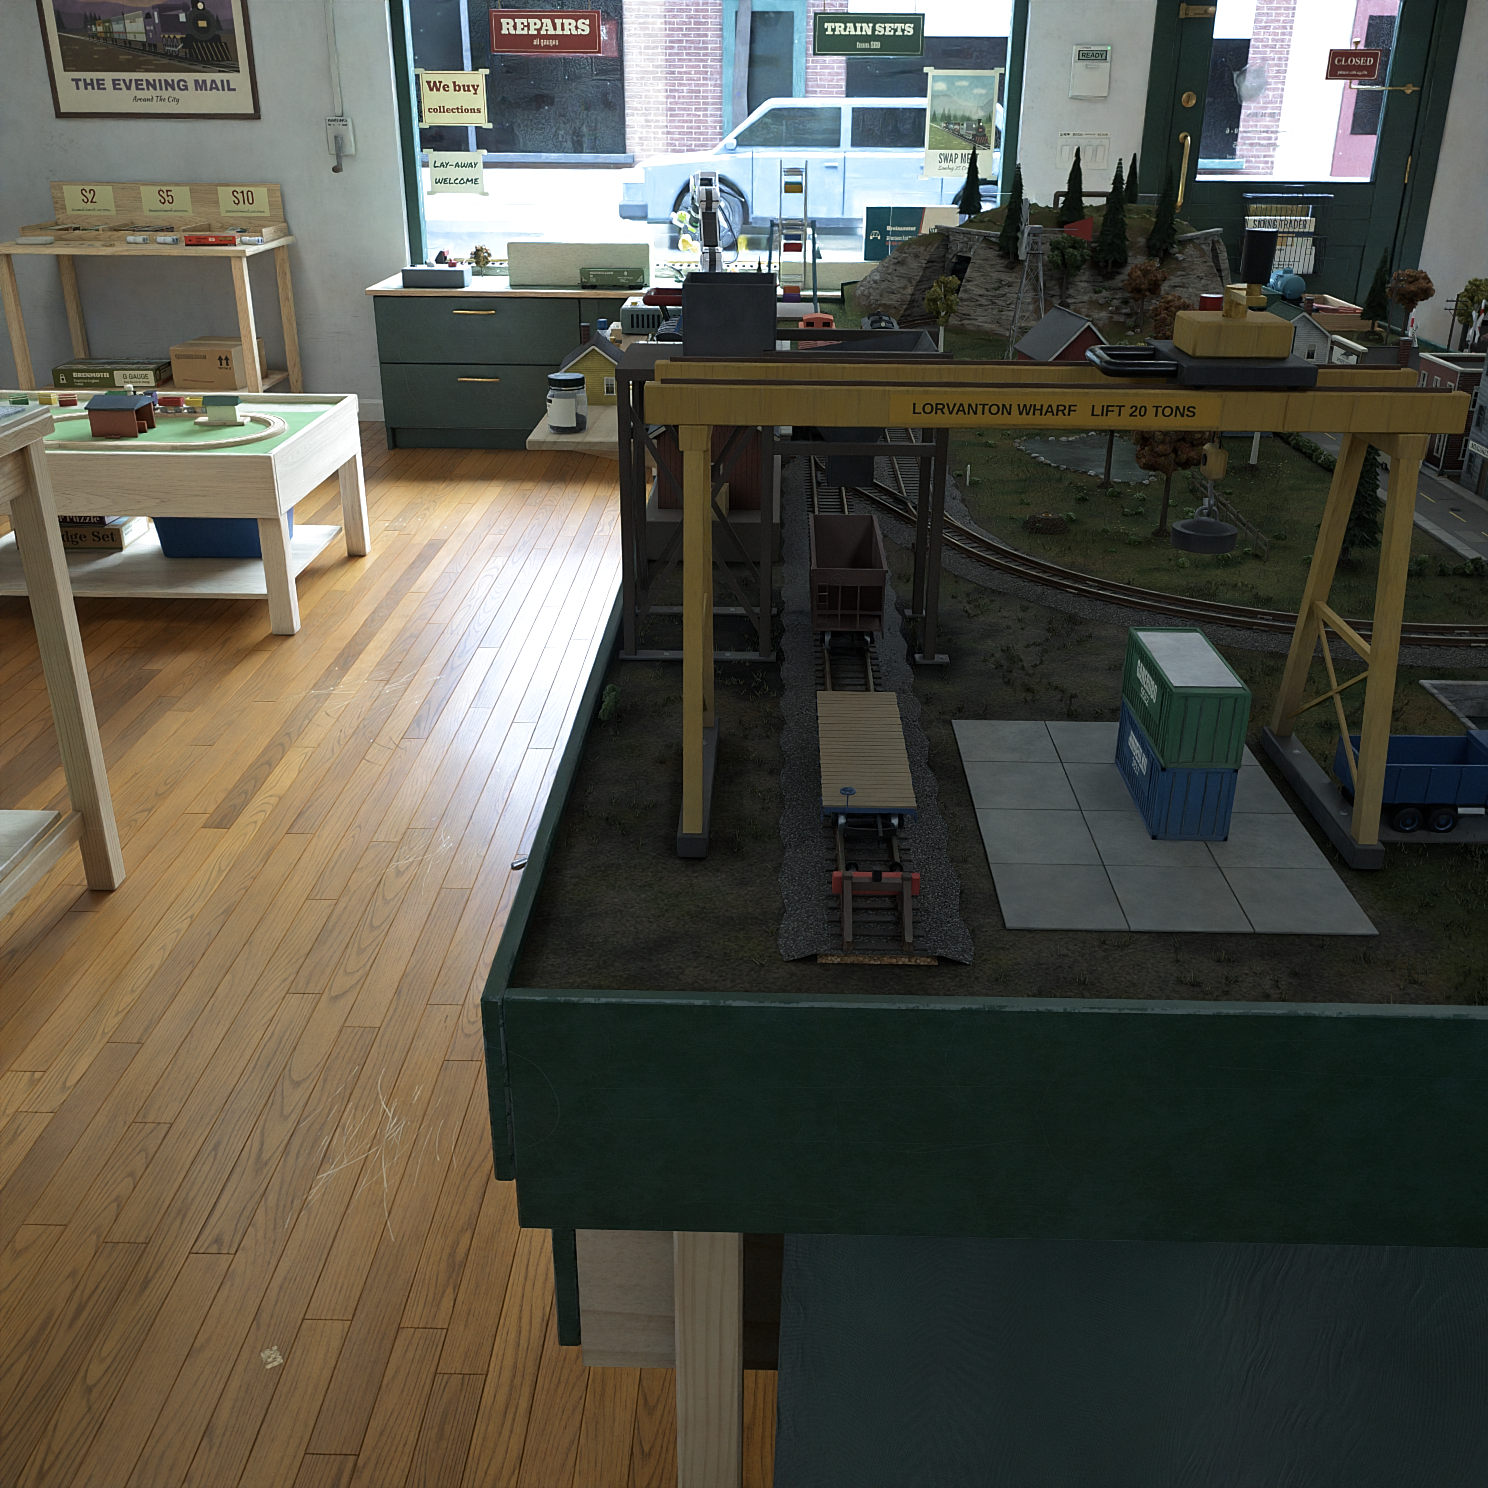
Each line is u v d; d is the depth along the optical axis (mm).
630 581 1273
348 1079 2116
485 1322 1701
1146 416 888
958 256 3248
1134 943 871
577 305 5551
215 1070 2133
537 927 882
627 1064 808
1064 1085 808
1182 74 5716
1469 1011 788
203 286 6118
